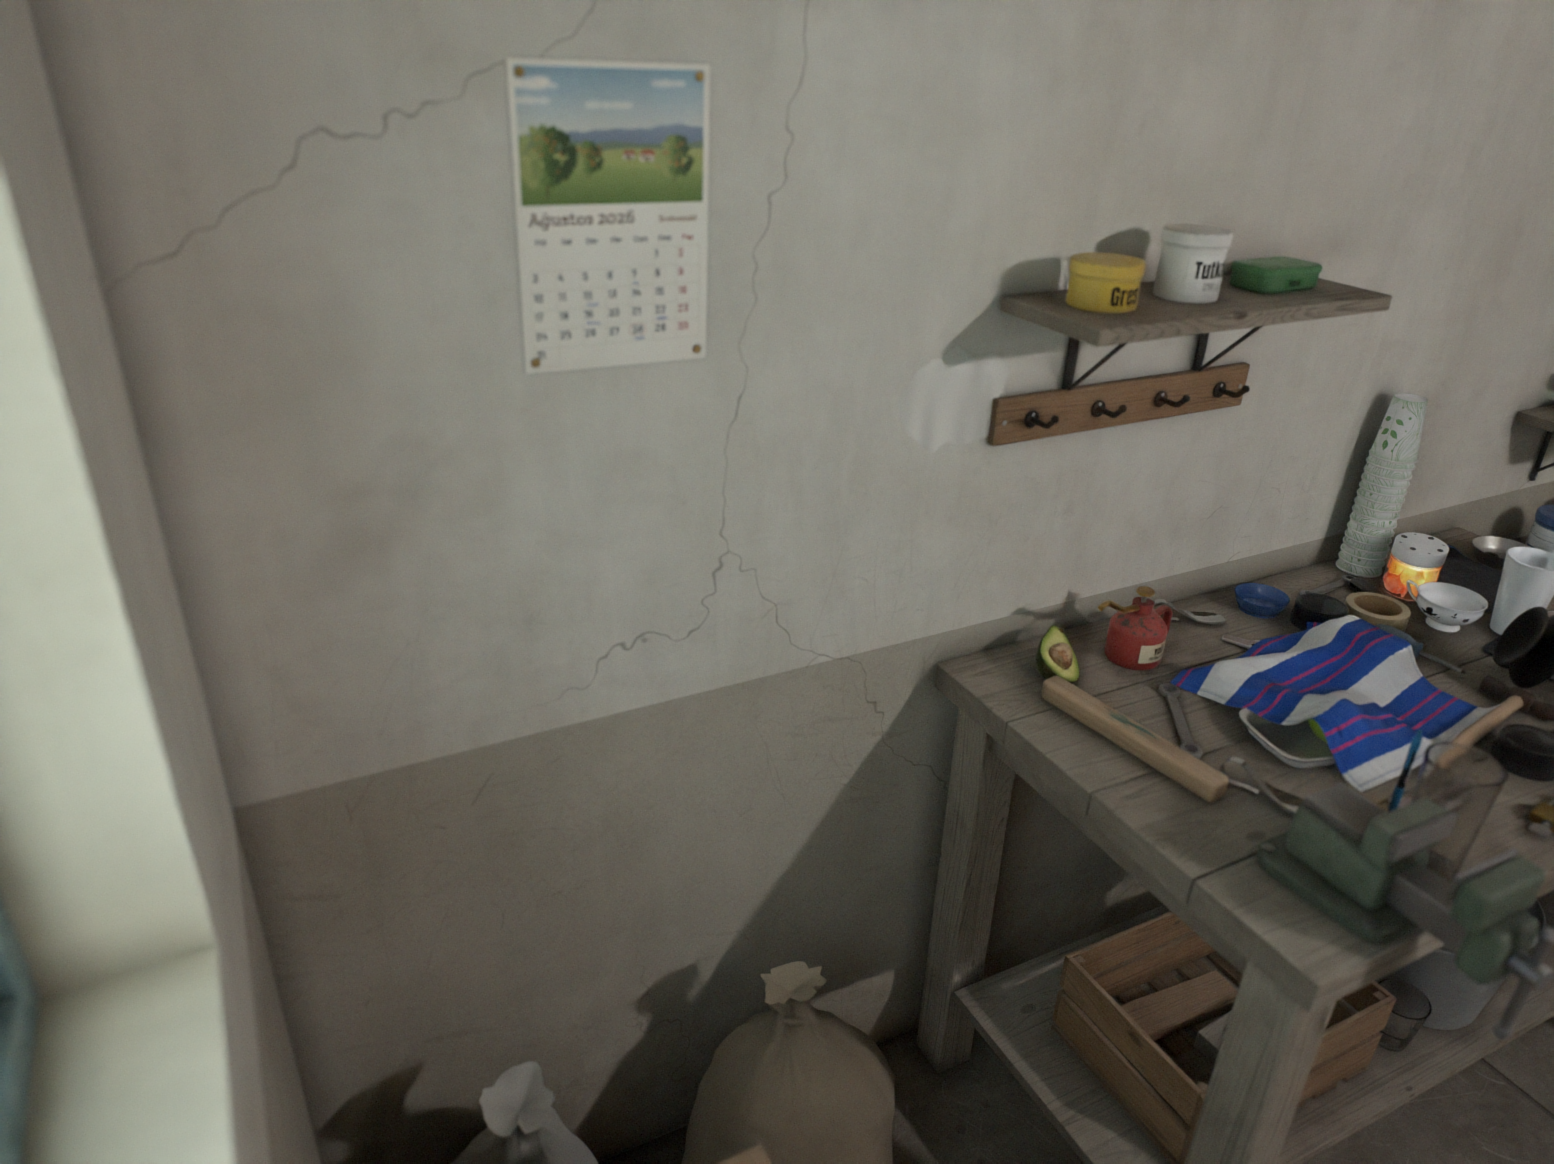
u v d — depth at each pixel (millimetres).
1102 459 1701
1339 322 1820
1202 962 1998
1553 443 2297
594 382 1265
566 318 1217
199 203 1014
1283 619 1875
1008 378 1546
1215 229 1453
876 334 1414
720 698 1554
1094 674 1699
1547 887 1343
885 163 1317
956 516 1612
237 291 1059
